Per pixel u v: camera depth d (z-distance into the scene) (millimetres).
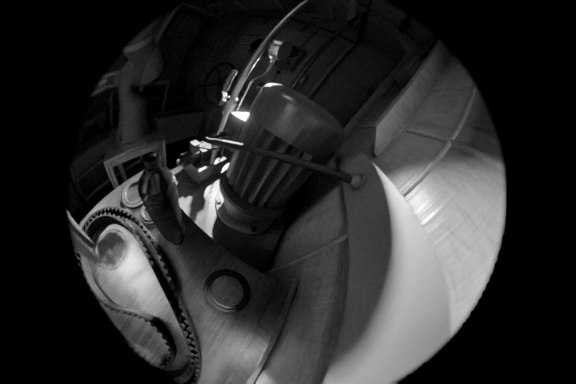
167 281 110
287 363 50
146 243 120
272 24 466
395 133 191
